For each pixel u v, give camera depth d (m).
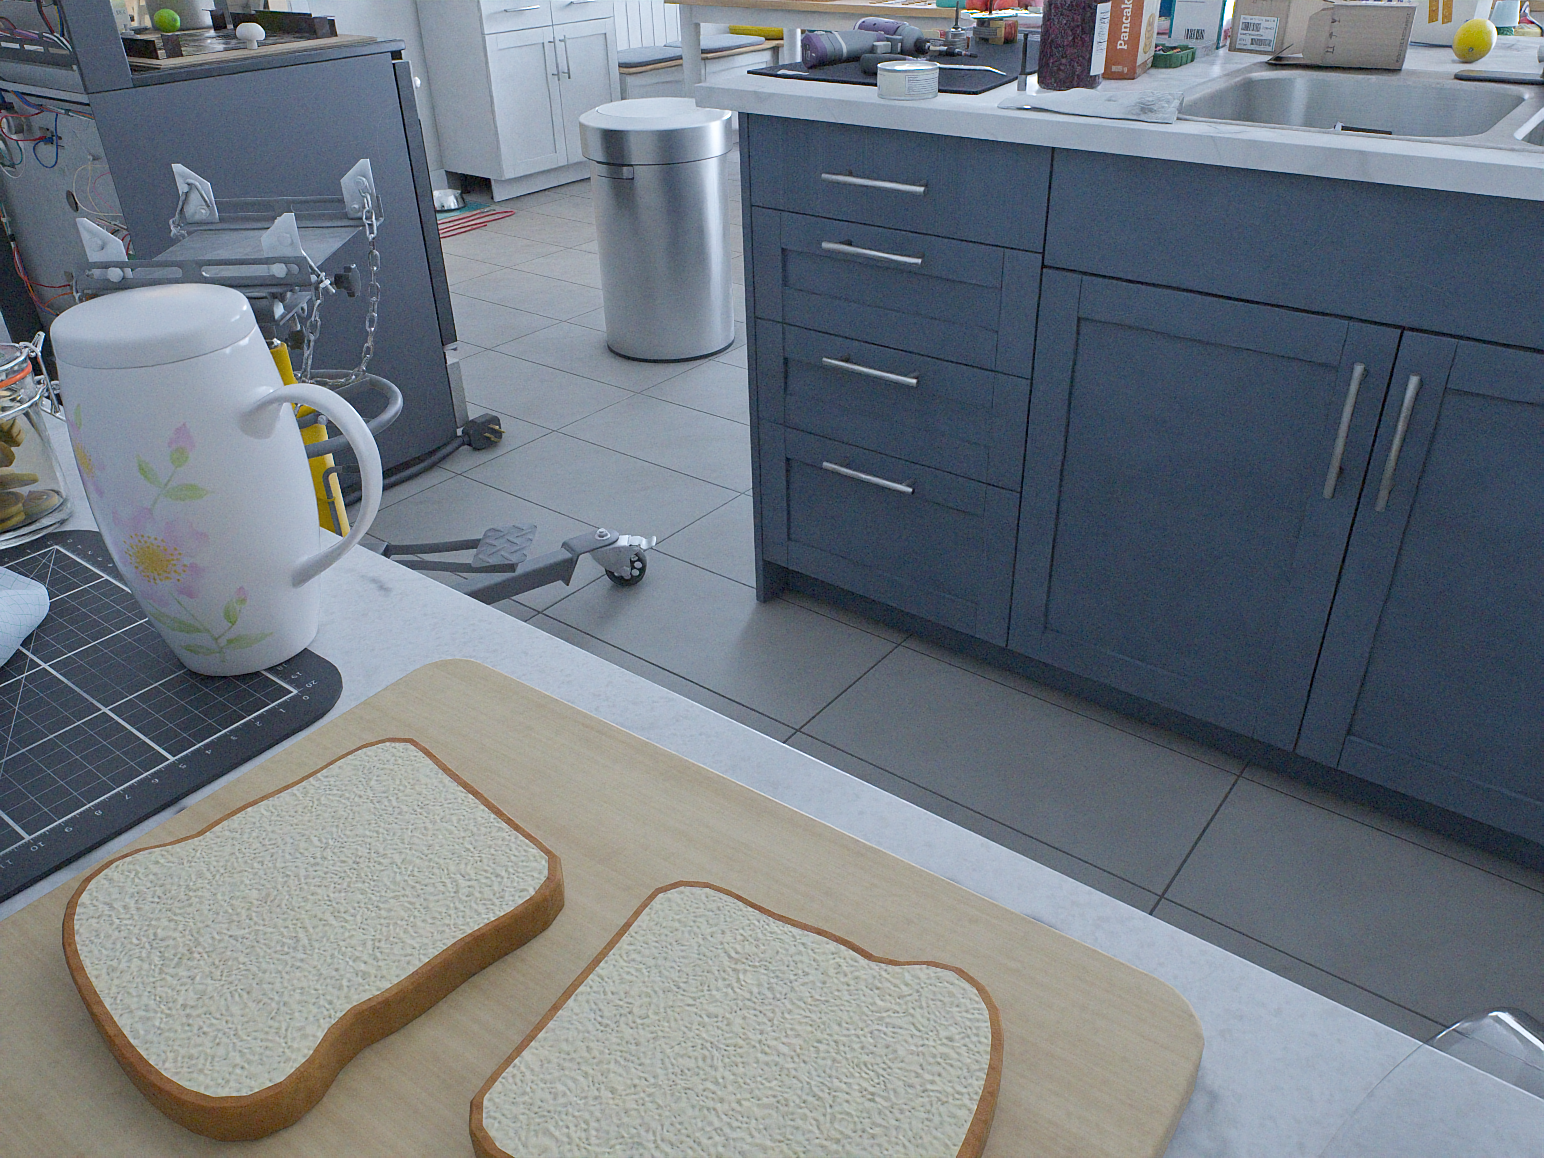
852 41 1.865
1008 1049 0.296
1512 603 1.413
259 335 0.430
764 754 0.422
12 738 0.435
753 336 1.965
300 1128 0.281
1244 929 1.529
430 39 4.920
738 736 0.431
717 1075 0.277
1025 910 0.356
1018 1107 0.282
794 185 1.786
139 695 0.456
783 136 1.760
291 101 2.278
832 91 1.703
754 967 0.304
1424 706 1.533
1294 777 1.773
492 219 4.813
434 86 5.027
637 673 2.052
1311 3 1.896
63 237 2.463
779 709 1.954
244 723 0.440
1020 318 1.646
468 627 0.498
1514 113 1.428
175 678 0.466
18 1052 0.301
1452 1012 1.412
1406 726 1.560
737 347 3.462
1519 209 1.234
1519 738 1.476
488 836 0.347
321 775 0.373
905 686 2.001
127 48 2.198
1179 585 1.680
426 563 1.889
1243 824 1.696
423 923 0.319
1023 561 1.819
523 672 0.469
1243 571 1.610
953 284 1.699
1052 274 1.588
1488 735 1.498
